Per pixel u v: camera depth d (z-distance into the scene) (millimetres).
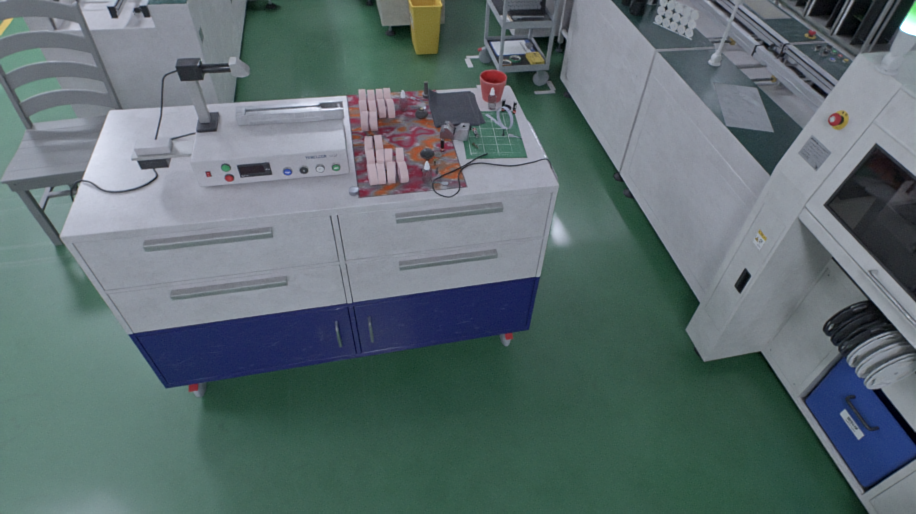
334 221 1768
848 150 1685
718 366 2620
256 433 2237
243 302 1934
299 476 2132
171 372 2115
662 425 2390
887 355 1653
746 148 2288
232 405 2311
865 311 1773
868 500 2098
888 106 1572
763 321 2375
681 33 2985
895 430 1957
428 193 1806
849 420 2151
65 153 2646
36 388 2300
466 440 2280
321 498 2083
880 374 1640
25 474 2066
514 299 2305
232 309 1947
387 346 2330
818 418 2312
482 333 2435
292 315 2046
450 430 2305
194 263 1755
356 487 2120
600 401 2448
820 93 2895
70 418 2224
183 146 1720
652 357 2628
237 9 4215
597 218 3280
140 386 2340
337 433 2261
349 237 1833
